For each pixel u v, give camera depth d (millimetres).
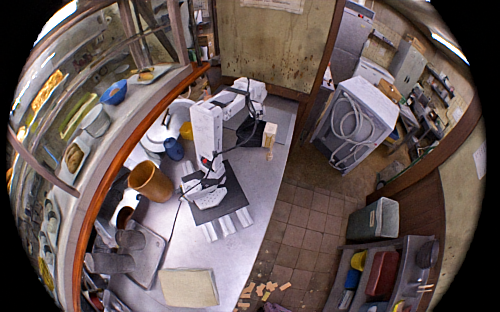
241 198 400
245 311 814
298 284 947
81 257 145
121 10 215
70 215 159
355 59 1786
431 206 406
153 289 264
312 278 966
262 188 453
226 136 557
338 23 298
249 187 455
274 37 458
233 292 289
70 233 141
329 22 320
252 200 433
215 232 358
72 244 137
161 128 818
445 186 303
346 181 1474
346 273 832
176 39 351
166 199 413
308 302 829
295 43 450
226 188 414
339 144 1352
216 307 259
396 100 1114
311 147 1713
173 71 416
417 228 480
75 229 161
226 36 508
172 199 426
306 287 922
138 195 624
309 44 430
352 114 1053
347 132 1194
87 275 276
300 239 1179
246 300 880
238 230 386
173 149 442
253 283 966
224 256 346
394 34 1130
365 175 1507
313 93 597
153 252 326
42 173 78
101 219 531
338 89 1045
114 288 222
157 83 411
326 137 1470
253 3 348
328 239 1158
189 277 284
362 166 1576
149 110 376
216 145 256
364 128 1005
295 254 1107
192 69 491
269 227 1248
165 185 389
